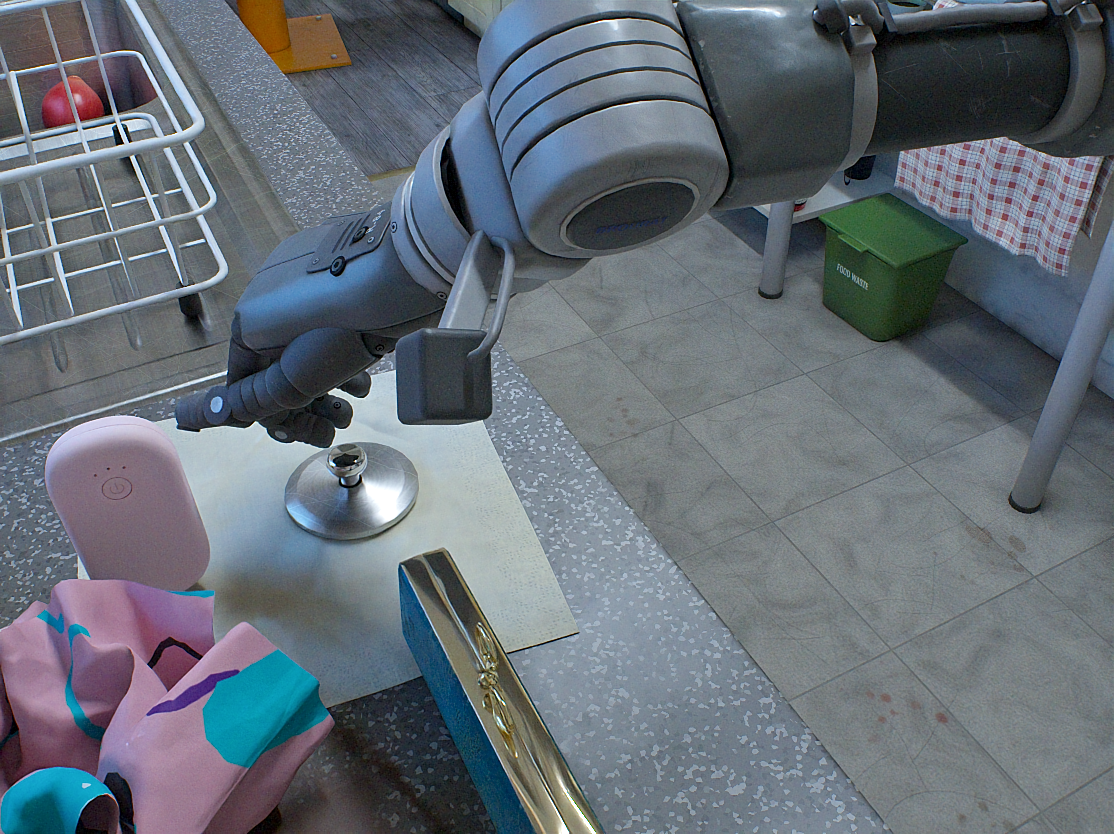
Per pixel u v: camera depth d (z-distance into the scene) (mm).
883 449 1894
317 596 472
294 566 486
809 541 1721
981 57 343
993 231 1640
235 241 725
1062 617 1588
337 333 399
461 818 389
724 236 2485
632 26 307
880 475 1841
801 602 1622
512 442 554
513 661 445
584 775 402
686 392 2028
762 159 322
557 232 325
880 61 334
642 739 414
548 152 304
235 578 481
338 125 3000
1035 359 2098
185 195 729
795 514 1770
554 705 427
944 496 1798
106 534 433
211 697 355
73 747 382
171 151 785
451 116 3035
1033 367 2077
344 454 505
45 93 1204
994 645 1550
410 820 388
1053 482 1820
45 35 1171
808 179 339
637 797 395
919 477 1835
